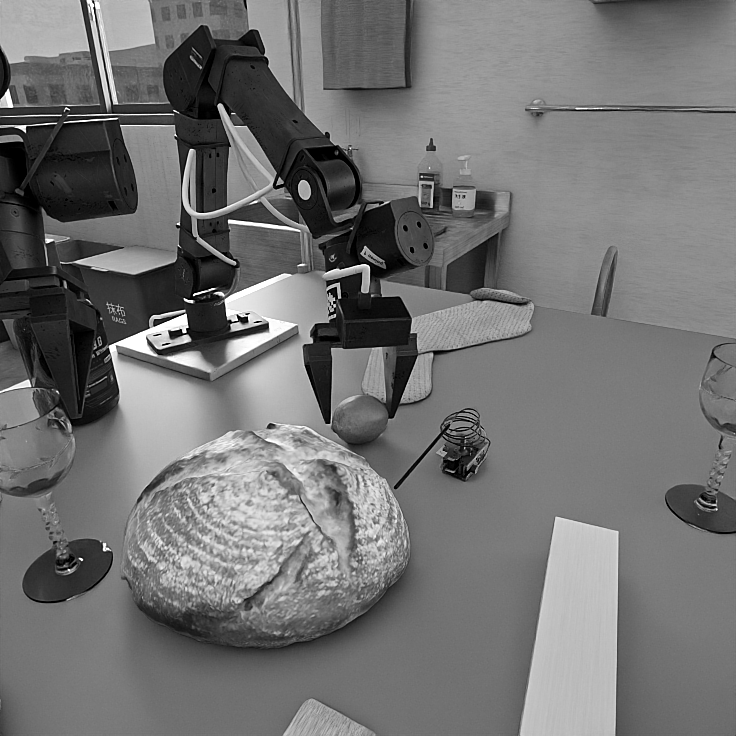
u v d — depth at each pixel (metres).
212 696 0.370
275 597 0.374
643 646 0.400
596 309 1.469
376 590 0.409
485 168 1.742
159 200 2.532
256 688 0.376
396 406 0.635
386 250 0.548
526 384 0.772
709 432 0.656
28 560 0.483
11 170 0.401
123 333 2.332
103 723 0.354
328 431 0.668
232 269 0.860
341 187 0.593
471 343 0.889
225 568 0.376
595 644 0.348
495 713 0.358
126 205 0.421
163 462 0.614
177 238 2.571
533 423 0.679
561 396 0.740
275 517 0.389
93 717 0.357
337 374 0.806
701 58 1.365
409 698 0.368
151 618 0.399
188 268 0.811
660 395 0.739
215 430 0.673
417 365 0.812
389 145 1.872
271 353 0.875
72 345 0.439
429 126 1.778
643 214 1.570
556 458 0.613
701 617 0.422
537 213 1.717
